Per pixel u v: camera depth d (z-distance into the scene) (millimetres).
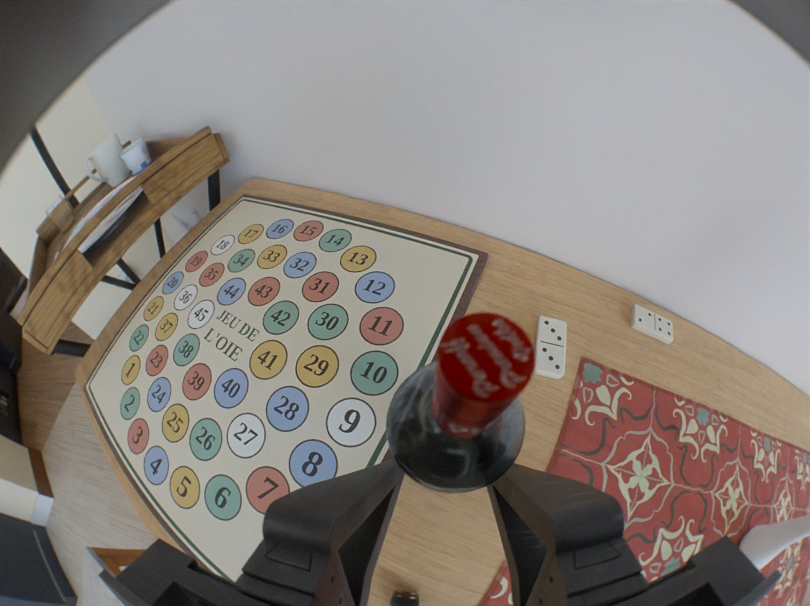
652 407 165
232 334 220
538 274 247
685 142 116
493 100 176
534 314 223
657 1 60
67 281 176
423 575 122
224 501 142
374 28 163
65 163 498
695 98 91
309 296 238
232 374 198
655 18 70
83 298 202
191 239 316
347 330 217
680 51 75
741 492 98
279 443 168
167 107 349
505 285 242
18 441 565
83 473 655
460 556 128
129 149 332
